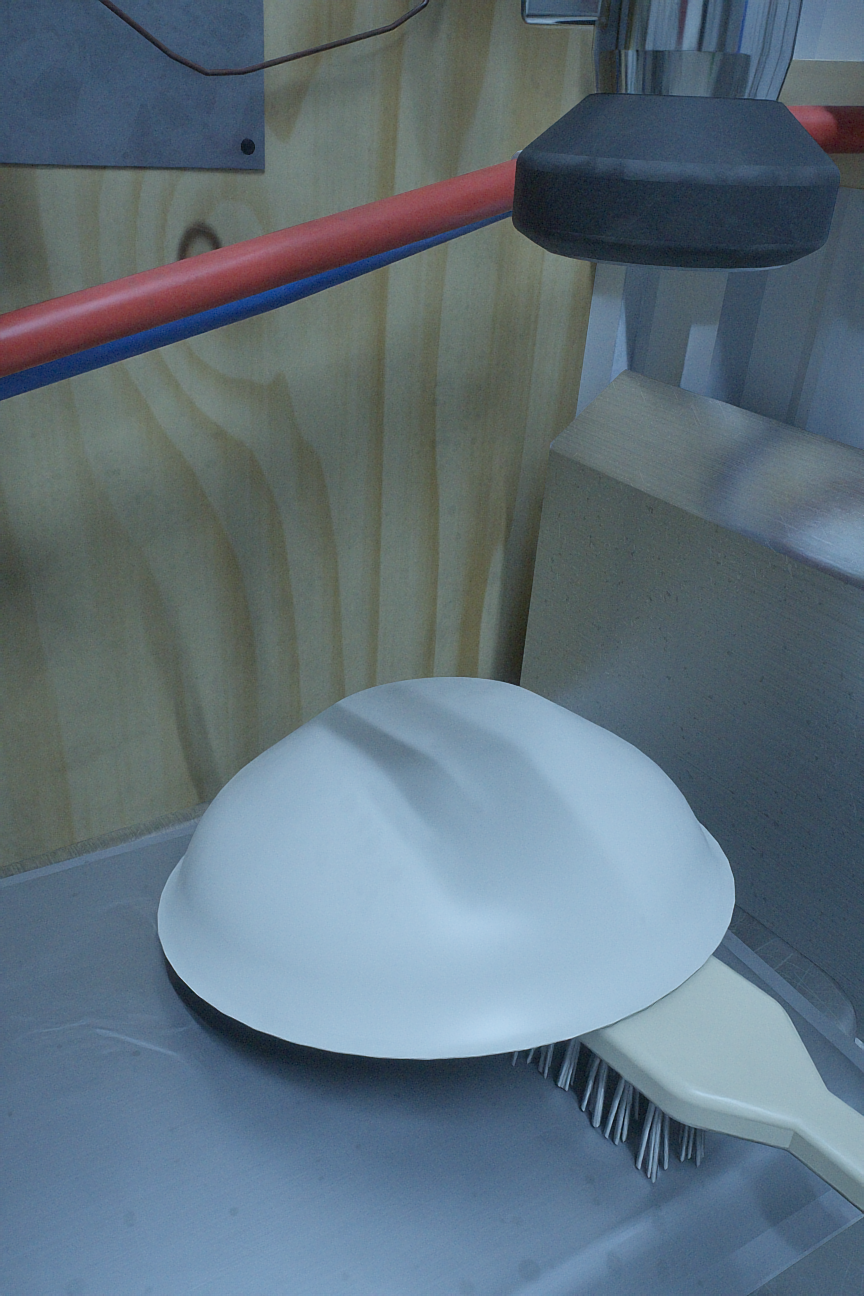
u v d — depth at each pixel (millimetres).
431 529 752
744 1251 373
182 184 550
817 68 566
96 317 420
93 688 651
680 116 181
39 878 492
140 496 613
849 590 533
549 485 710
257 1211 355
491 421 740
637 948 381
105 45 501
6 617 598
